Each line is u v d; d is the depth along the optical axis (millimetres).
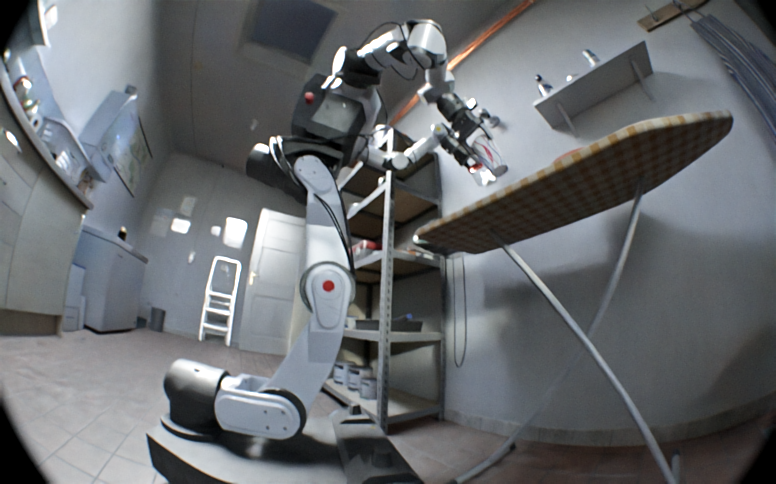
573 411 577
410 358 1410
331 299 540
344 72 662
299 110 717
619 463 275
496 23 1375
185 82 1821
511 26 1294
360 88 751
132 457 175
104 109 864
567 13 878
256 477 257
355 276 605
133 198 1954
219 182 3231
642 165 395
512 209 661
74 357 356
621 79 606
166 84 1749
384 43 540
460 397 1022
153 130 1985
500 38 1379
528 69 1136
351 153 817
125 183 1675
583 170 460
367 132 856
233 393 389
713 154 311
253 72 1937
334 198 661
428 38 491
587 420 515
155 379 750
